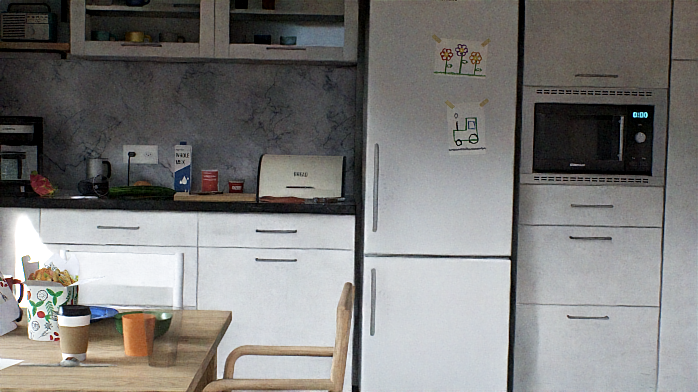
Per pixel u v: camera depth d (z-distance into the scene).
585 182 4.457
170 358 2.194
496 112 4.344
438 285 4.386
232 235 4.473
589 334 4.498
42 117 4.997
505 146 4.353
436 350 4.403
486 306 4.394
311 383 2.118
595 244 4.474
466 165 4.356
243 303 4.492
